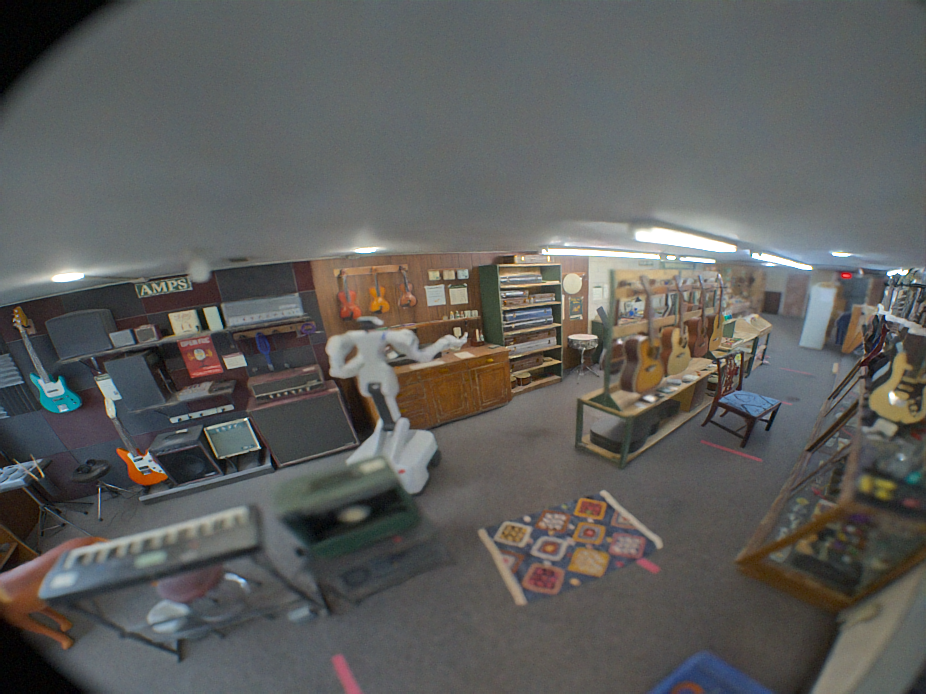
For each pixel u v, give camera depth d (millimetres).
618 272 1918
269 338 2339
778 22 109
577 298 4511
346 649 874
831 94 187
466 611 1160
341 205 744
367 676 751
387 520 1231
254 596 846
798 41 124
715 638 899
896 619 495
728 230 1405
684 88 237
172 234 667
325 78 193
